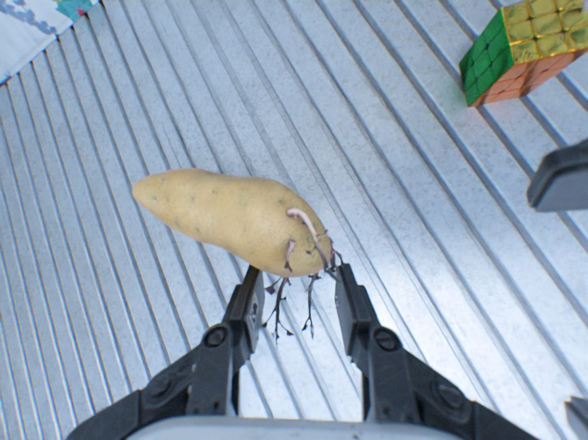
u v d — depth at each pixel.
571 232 0.198
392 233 0.227
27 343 0.329
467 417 0.058
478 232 0.209
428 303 0.222
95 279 0.311
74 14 0.359
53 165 0.349
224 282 0.263
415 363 0.072
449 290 0.208
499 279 0.200
